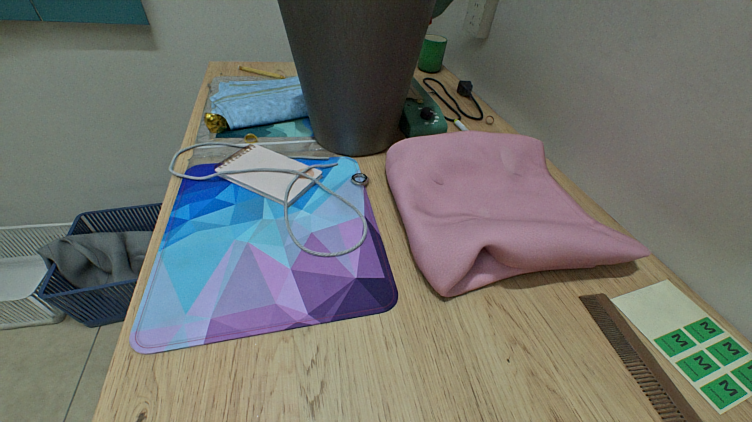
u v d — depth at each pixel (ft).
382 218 1.597
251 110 2.082
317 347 1.095
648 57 1.533
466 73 3.062
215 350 1.054
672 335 1.266
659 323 1.303
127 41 3.086
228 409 0.937
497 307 1.284
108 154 3.763
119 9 2.824
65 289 3.486
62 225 3.969
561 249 1.245
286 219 1.483
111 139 3.658
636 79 1.596
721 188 1.327
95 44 3.036
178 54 3.271
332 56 1.537
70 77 3.159
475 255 1.192
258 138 2.018
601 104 1.789
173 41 3.185
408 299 1.270
